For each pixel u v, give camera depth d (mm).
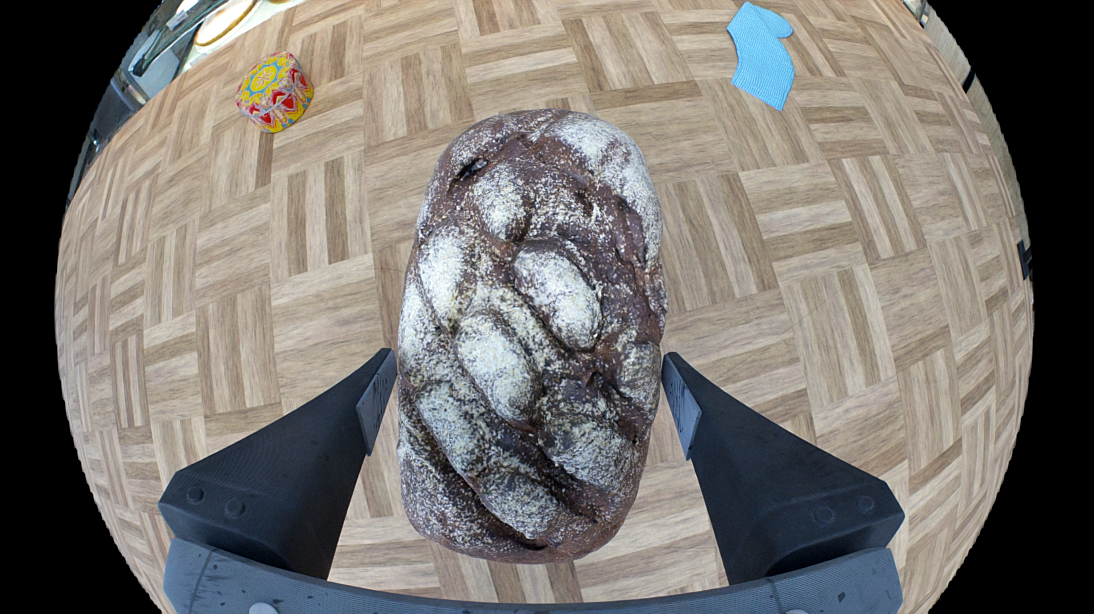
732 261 372
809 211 380
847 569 58
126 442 355
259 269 389
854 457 330
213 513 68
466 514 140
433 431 142
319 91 432
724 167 391
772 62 415
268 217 401
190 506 67
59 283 426
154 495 341
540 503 133
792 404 344
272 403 362
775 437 102
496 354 136
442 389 143
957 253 364
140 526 330
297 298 381
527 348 142
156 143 446
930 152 393
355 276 383
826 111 404
